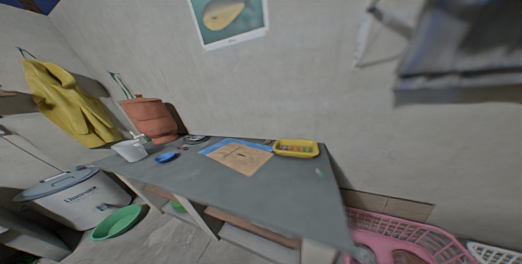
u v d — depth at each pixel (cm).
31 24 93.0
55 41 102.1
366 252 67.5
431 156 58.0
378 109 55.5
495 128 46.1
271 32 54.2
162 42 75.4
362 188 81.0
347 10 43.5
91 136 115.8
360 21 43.7
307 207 35.4
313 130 71.5
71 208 89.7
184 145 90.0
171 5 62.6
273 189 42.9
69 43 107.5
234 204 38.6
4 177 86.6
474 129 48.2
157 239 90.7
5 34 85.1
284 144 75.2
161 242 88.5
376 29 43.4
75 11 86.3
